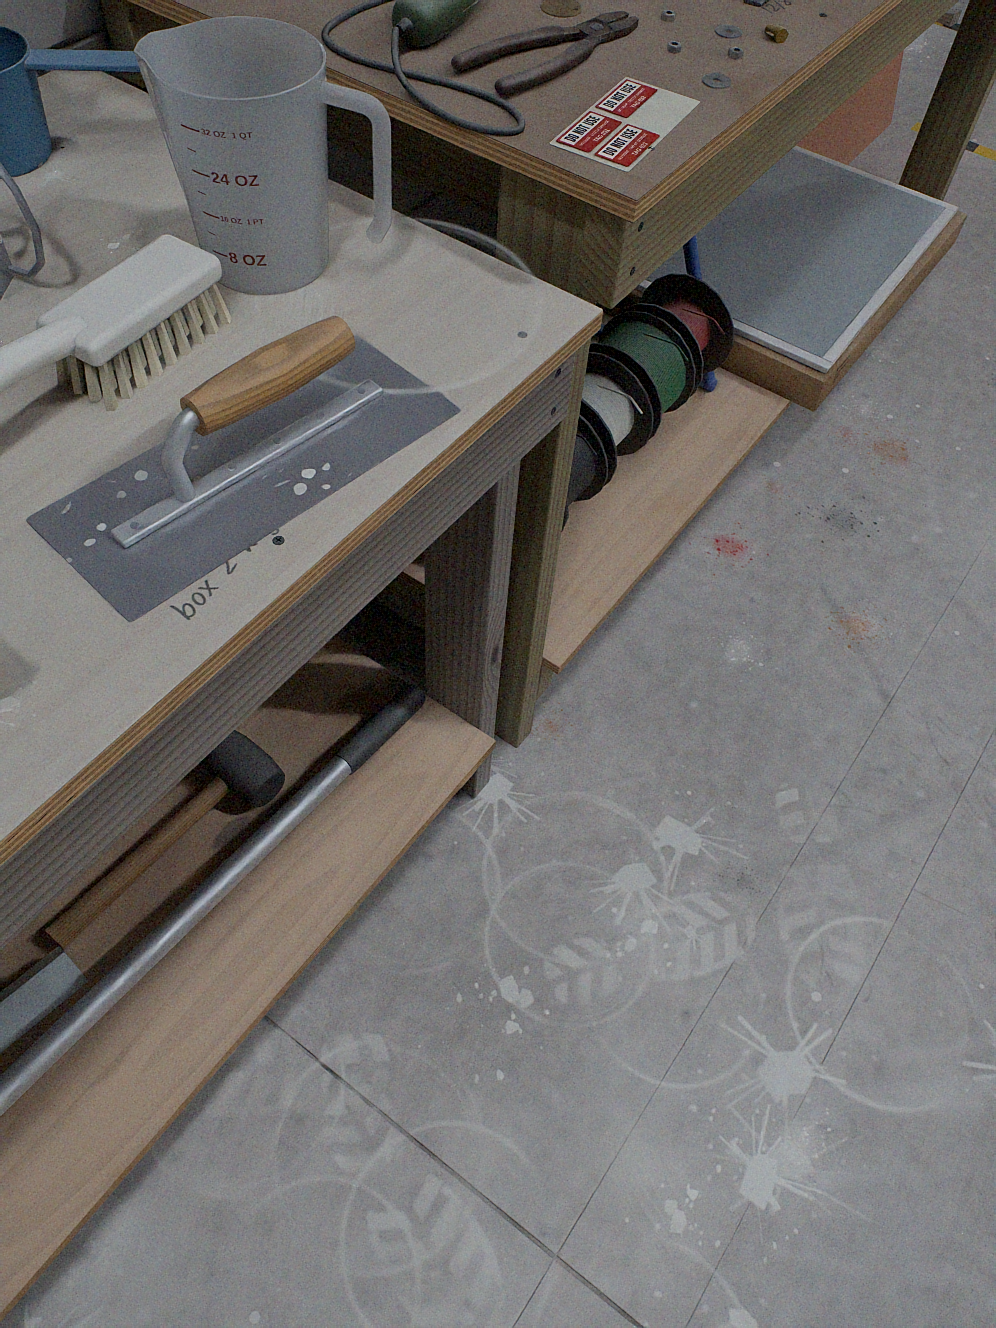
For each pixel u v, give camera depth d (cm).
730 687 158.9
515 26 91.6
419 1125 120.3
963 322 216.5
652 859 141.5
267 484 68.3
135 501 66.8
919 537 179.6
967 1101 125.1
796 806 147.5
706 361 161.6
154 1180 115.5
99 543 64.6
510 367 76.8
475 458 79.0
